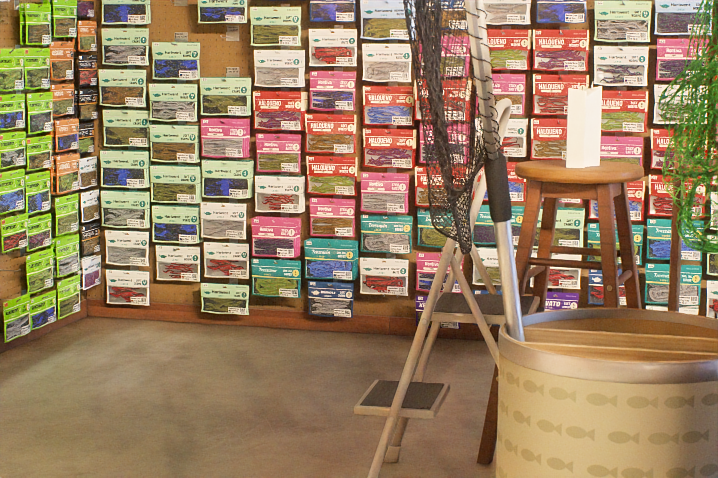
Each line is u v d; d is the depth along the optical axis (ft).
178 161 16.555
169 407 13.114
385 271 16.005
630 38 15.053
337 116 15.919
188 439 12.061
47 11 15.486
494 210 5.706
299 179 16.210
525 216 11.300
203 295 16.659
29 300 15.385
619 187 11.511
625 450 5.216
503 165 5.689
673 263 9.892
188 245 16.976
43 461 11.373
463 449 11.838
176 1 16.567
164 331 16.562
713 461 5.279
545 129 15.321
